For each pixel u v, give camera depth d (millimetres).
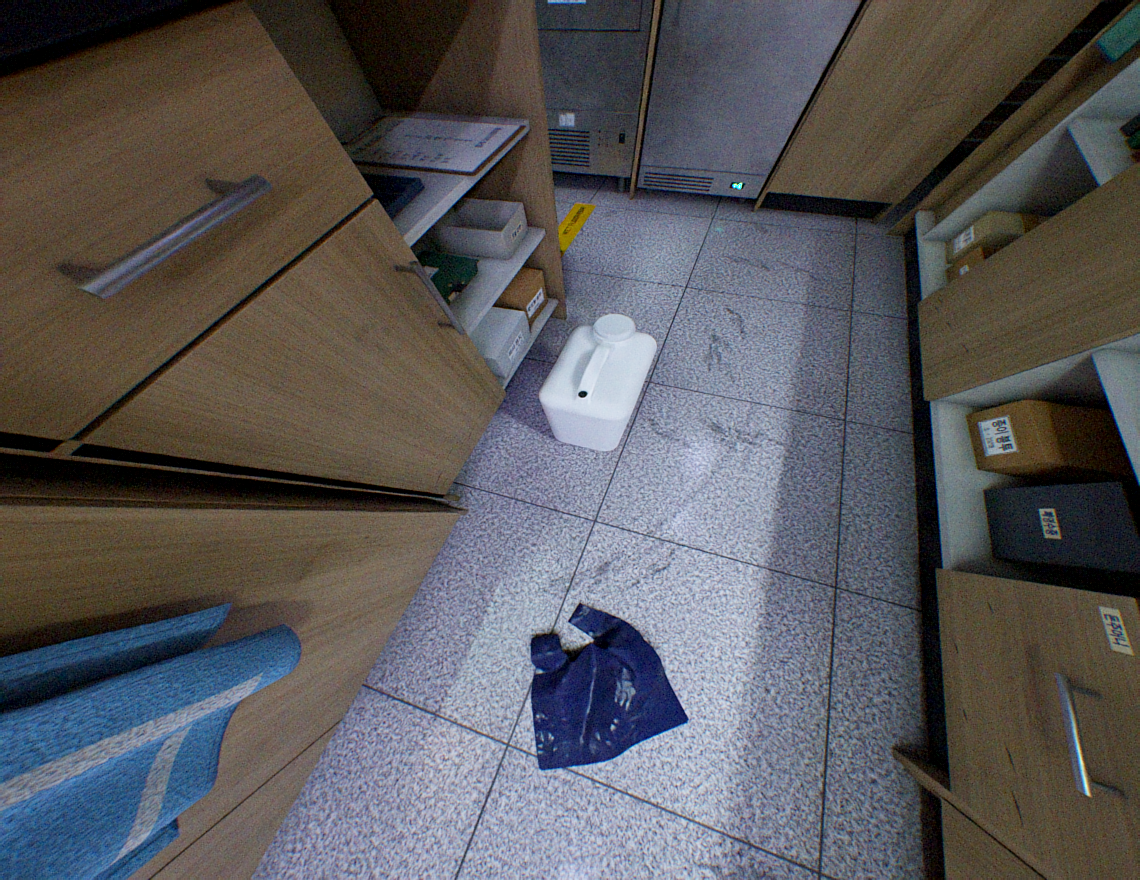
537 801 604
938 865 546
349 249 342
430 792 617
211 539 269
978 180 1047
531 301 948
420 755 642
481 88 560
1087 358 595
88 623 217
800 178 1251
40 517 181
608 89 1174
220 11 207
